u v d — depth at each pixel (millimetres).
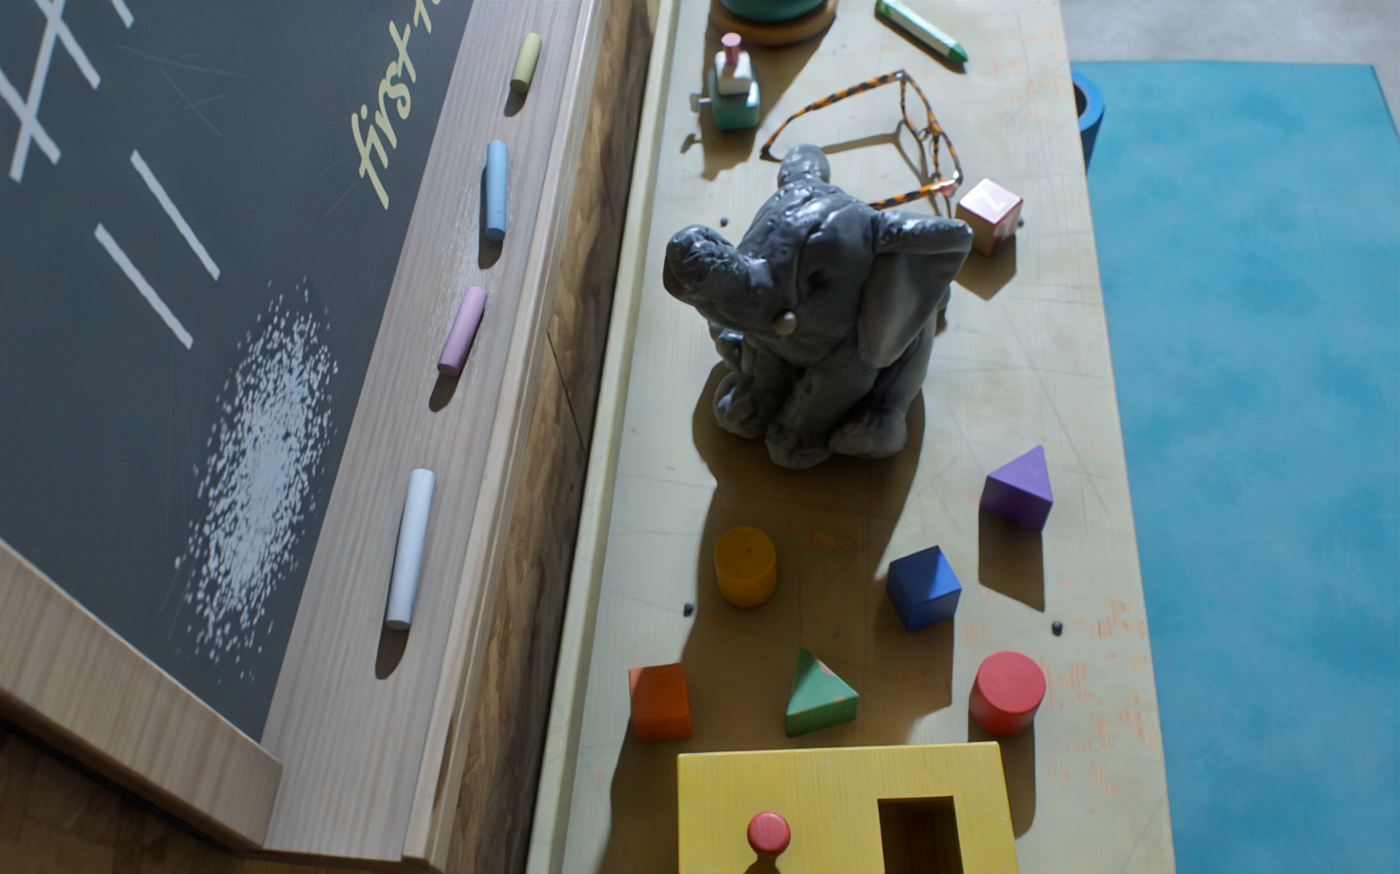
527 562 764
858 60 1088
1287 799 1407
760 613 792
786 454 830
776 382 838
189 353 338
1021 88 1047
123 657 290
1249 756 1442
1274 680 1491
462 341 464
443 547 422
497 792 708
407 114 508
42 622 257
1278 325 1792
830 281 706
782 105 1065
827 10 1104
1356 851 1362
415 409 457
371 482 440
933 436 856
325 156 426
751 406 843
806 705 708
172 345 329
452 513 429
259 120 376
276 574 397
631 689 725
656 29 1072
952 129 1027
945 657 763
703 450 869
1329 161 1967
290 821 372
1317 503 1621
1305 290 1824
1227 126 2033
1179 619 1550
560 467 853
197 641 347
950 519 818
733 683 767
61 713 264
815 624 784
